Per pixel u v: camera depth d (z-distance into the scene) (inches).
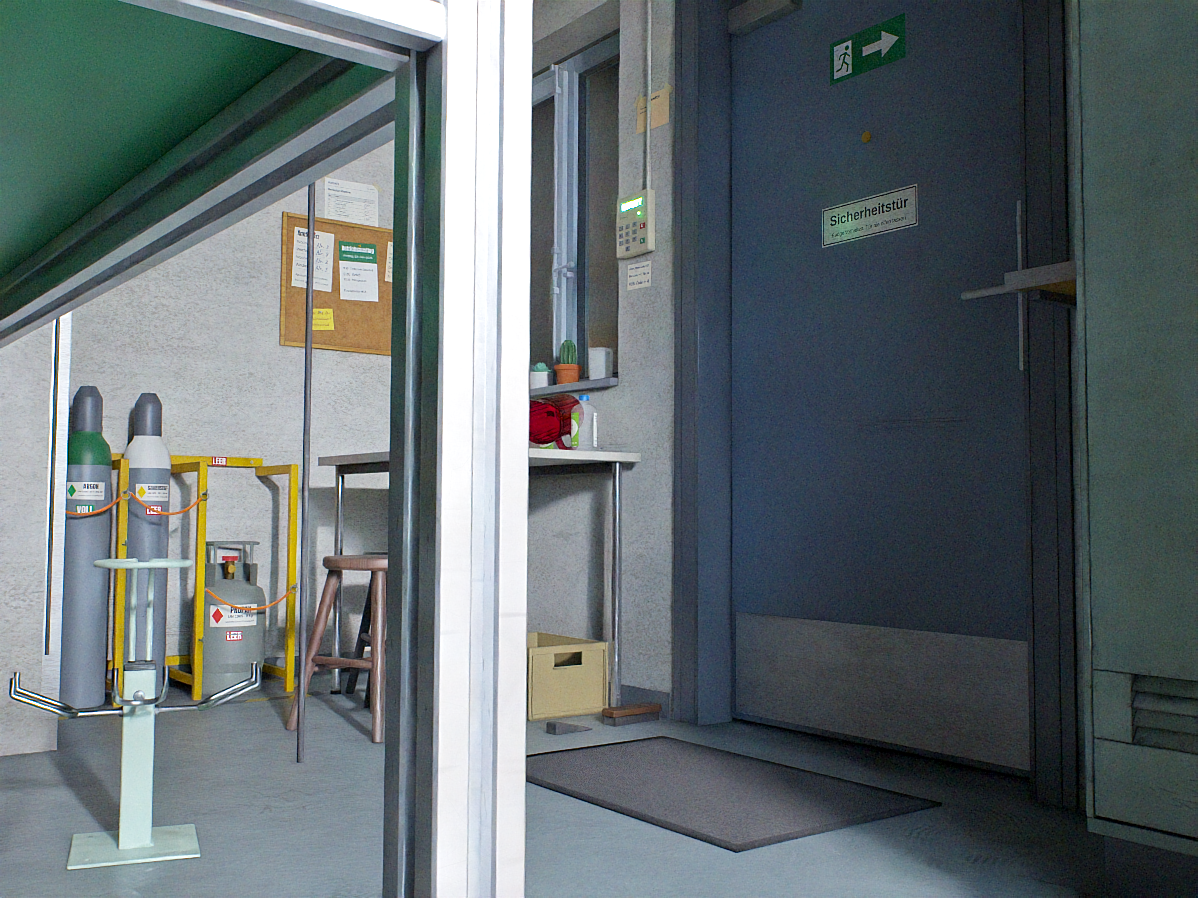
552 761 104.26
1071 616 89.80
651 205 132.87
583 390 143.14
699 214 126.74
